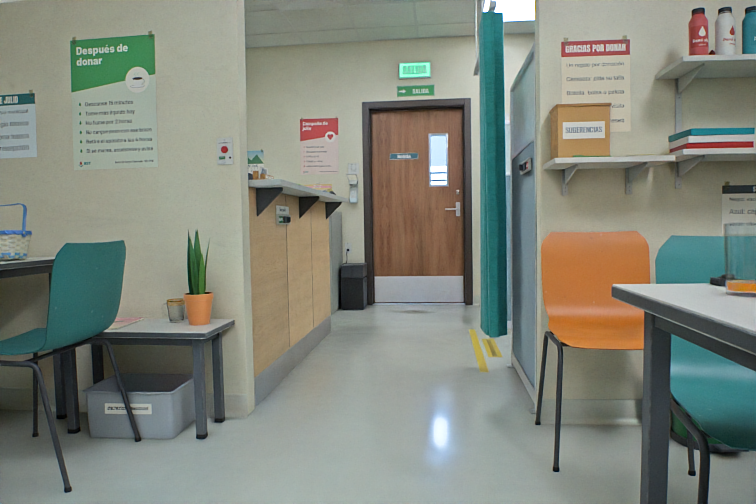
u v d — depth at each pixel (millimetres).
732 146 2045
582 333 2060
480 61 3169
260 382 2784
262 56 6113
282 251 3217
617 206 2342
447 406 2661
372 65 5987
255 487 1853
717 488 1764
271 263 3001
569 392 2405
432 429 2363
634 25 2295
